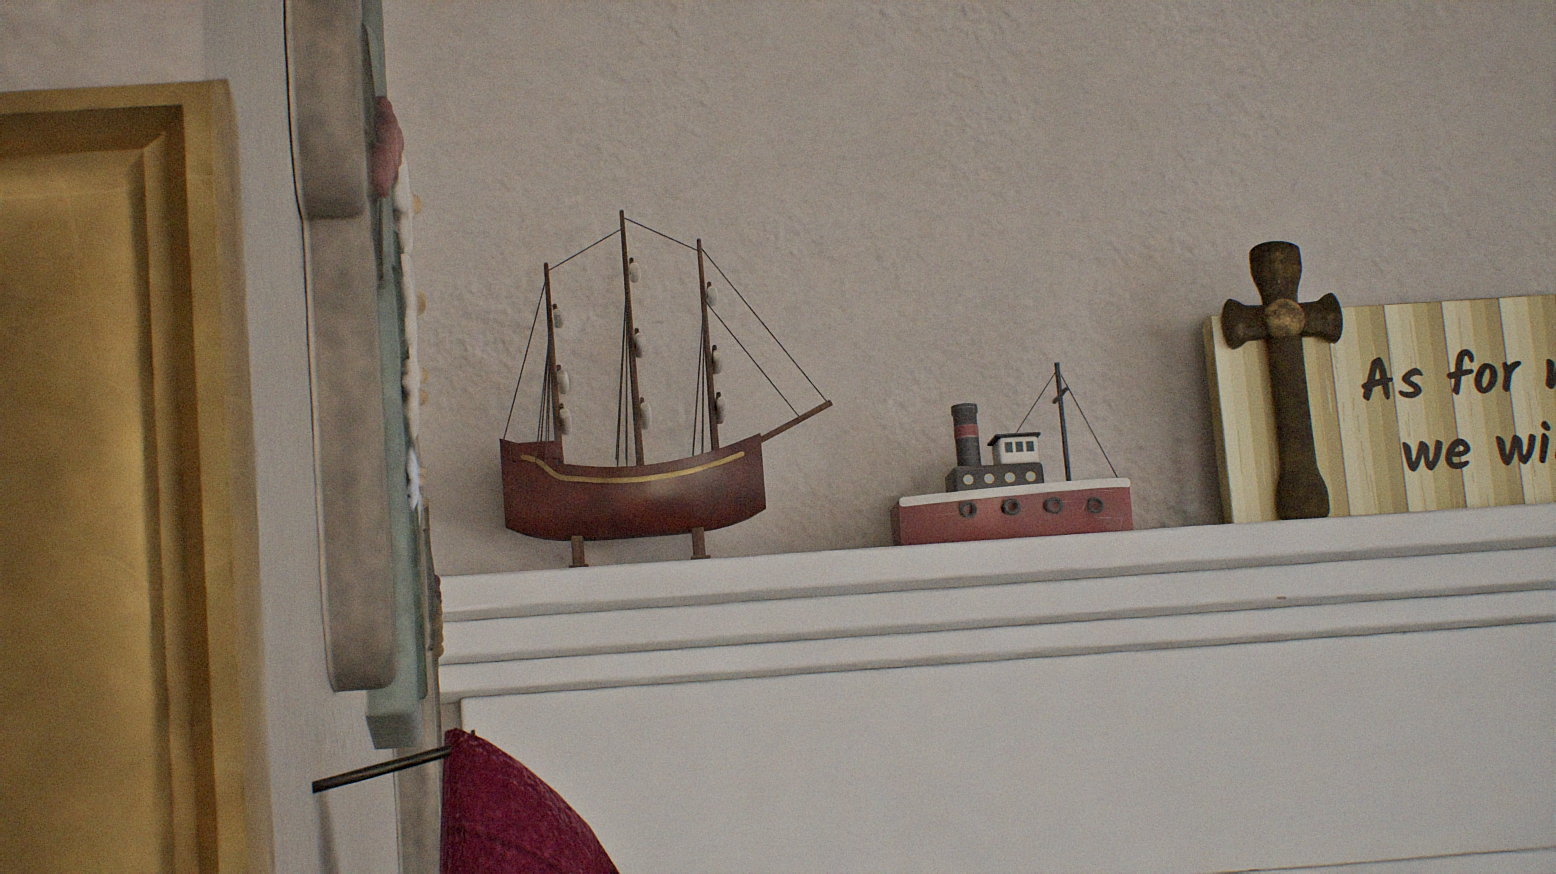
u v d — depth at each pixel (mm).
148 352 570
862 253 1873
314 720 831
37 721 562
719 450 1782
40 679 563
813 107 1889
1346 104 1908
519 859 795
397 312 1202
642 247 1866
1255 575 1786
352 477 909
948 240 1878
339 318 919
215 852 552
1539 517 1777
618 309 1858
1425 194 1900
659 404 1848
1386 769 1808
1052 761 1798
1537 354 1833
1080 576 1777
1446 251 1894
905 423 1854
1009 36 1905
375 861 1158
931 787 1791
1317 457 1814
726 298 1863
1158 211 1889
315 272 922
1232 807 1799
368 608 902
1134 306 1876
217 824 552
